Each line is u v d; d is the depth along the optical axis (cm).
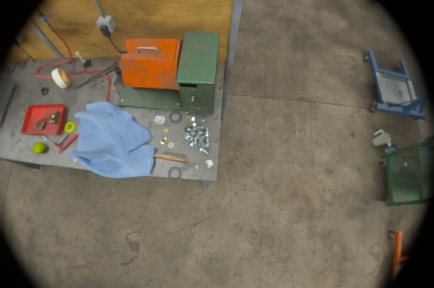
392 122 202.3
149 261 163.7
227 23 90.9
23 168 184.6
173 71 81.3
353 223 172.8
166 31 98.2
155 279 159.6
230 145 193.2
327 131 198.1
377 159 190.2
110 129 99.4
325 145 193.9
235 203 178.0
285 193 180.7
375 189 181.6
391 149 191.4
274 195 180.2
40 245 164.1
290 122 200.4
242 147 192.7
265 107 204.9
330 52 227.3
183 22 92.1
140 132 97.9
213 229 171.8
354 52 228.7
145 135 97.6
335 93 210.9
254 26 236.3
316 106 205.9
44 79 110.2
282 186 182.5
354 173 186.1
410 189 161.5
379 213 175.0
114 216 173.8
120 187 181.1
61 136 99.9
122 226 171.5
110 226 171.3
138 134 97.7
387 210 175.6
